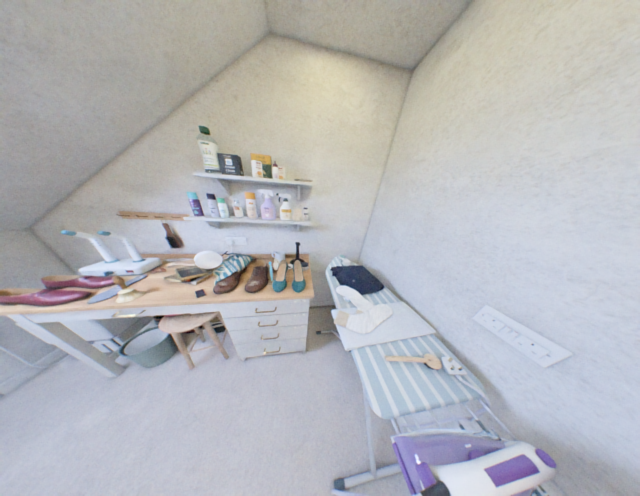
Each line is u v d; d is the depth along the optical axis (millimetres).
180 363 943
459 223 486
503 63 388
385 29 553
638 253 228
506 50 382
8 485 529
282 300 698
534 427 324
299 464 609
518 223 355
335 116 758
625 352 236
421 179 643
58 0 319
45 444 618
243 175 771
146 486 544
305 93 697
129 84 503
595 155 264
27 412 701
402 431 669
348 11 509
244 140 755
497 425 384
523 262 345
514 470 190
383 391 344
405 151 747
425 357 409
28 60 363
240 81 647
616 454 241
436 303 561
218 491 543
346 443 670
